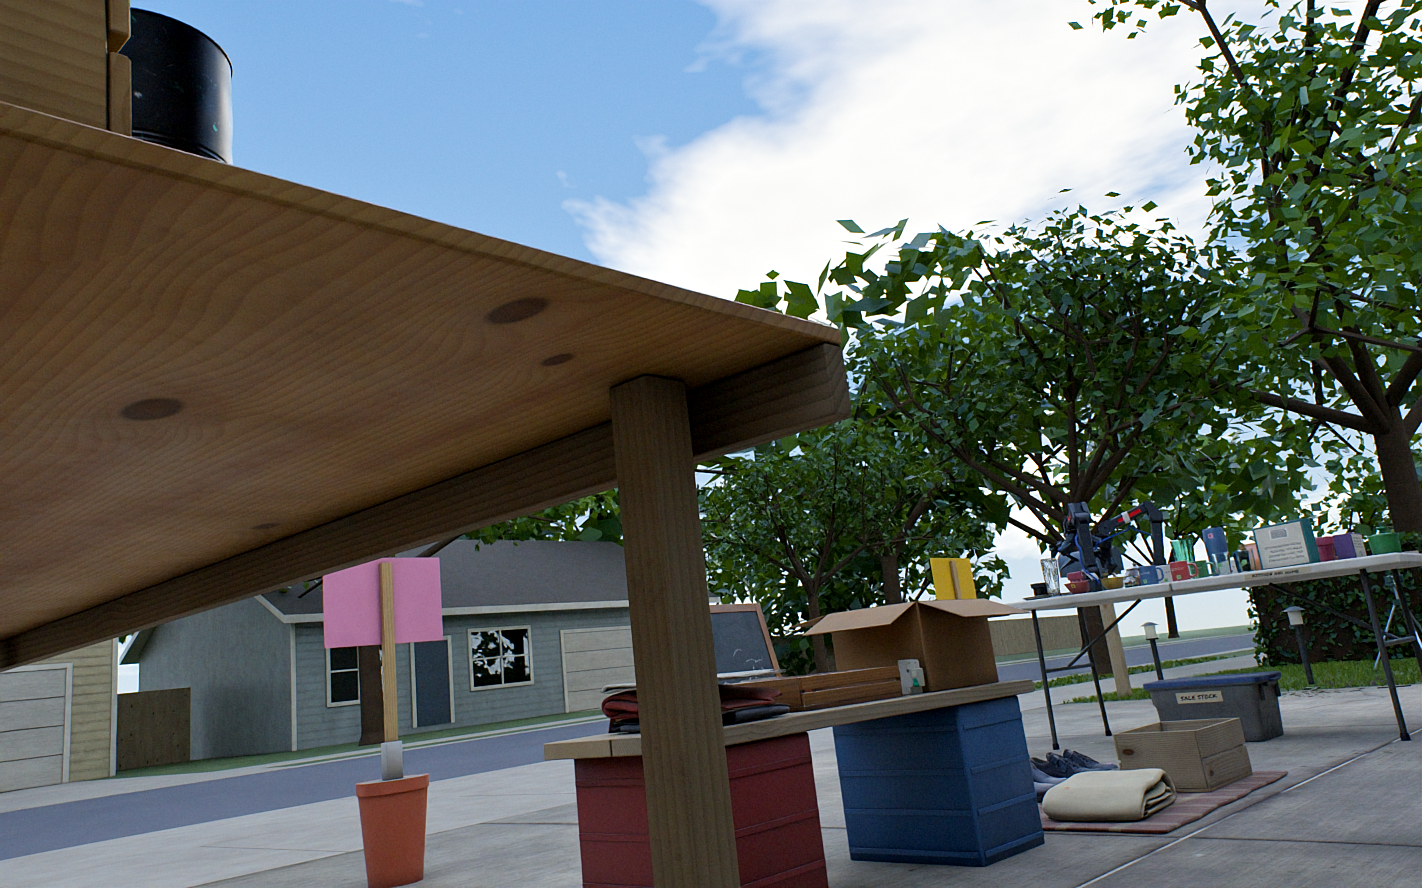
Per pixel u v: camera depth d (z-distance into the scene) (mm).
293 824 6028
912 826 2831
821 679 2494
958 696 2756
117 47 443
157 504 909
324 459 817
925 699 2647
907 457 15134
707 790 635
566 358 635
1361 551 4796
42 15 416
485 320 557
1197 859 2534
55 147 360
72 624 1565
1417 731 4682
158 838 6213
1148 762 3596
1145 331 15018
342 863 4134
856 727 2976
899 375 15153
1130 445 15061
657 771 641
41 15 415
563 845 3877
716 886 622
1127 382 14313
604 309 559
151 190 392
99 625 1489
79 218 408
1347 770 3712
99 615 1493
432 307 532
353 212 433
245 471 828
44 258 437
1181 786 3519
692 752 633
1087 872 2510
